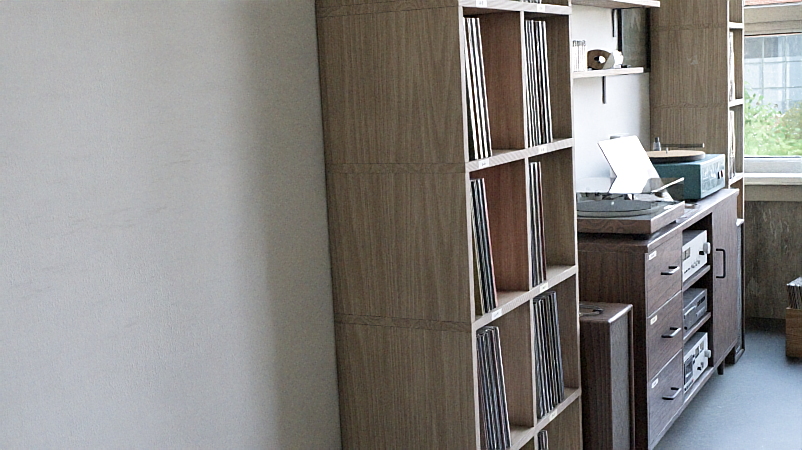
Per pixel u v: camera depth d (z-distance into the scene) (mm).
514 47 2600
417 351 2443
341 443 2590
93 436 1849
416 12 2317
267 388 2309
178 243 2037
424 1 2304
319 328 2489
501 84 2631
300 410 2426
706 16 4809
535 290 2713
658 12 4906
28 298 1714
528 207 2658
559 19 2905
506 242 2688
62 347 1781
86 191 1821
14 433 1695
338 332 2537
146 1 1942
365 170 2436
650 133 5007
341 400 2563
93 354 1845
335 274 2517
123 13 1890
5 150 1666
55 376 1769
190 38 2054
